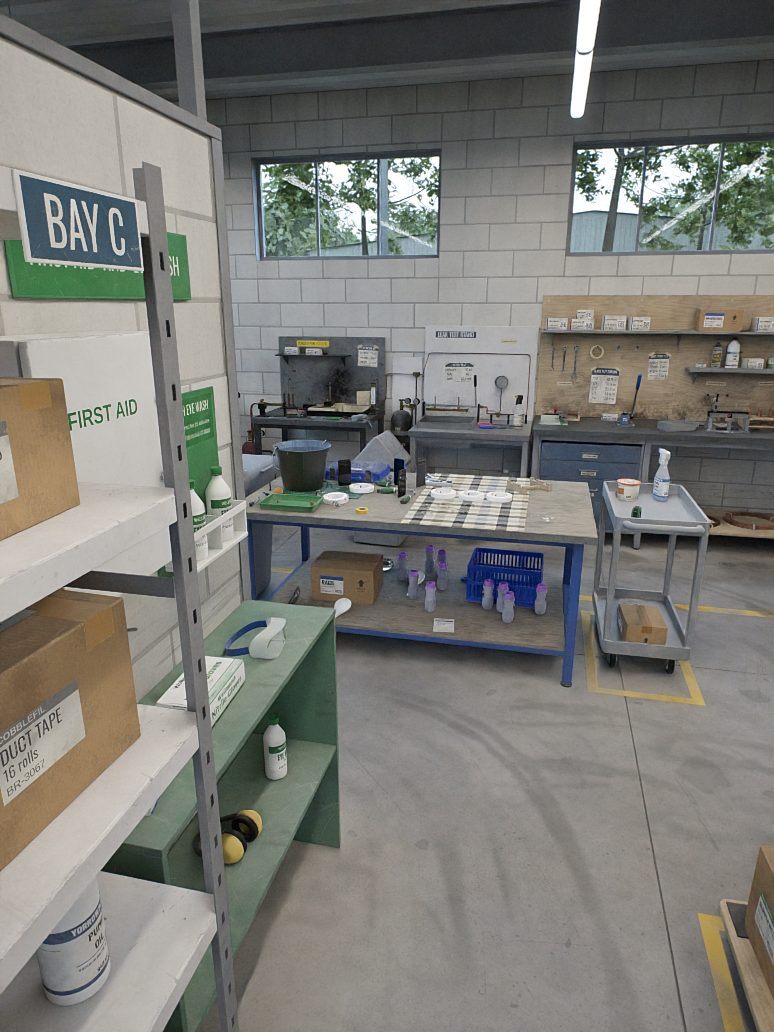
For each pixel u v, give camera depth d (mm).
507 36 3896
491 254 5422
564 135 5066
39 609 836
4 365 993
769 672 3451
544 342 5504
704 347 5247
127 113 1407
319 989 1853
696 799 2565
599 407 5554
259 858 1756
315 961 1932
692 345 5262
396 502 3544
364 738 2924
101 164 1339
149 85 4410
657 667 3498
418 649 3678
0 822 705
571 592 3172
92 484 905
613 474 5052
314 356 5823
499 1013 1790
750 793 2597
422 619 3560
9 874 709
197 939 1016
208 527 1674
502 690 3288
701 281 5140
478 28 3917
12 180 569
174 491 856
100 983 938
